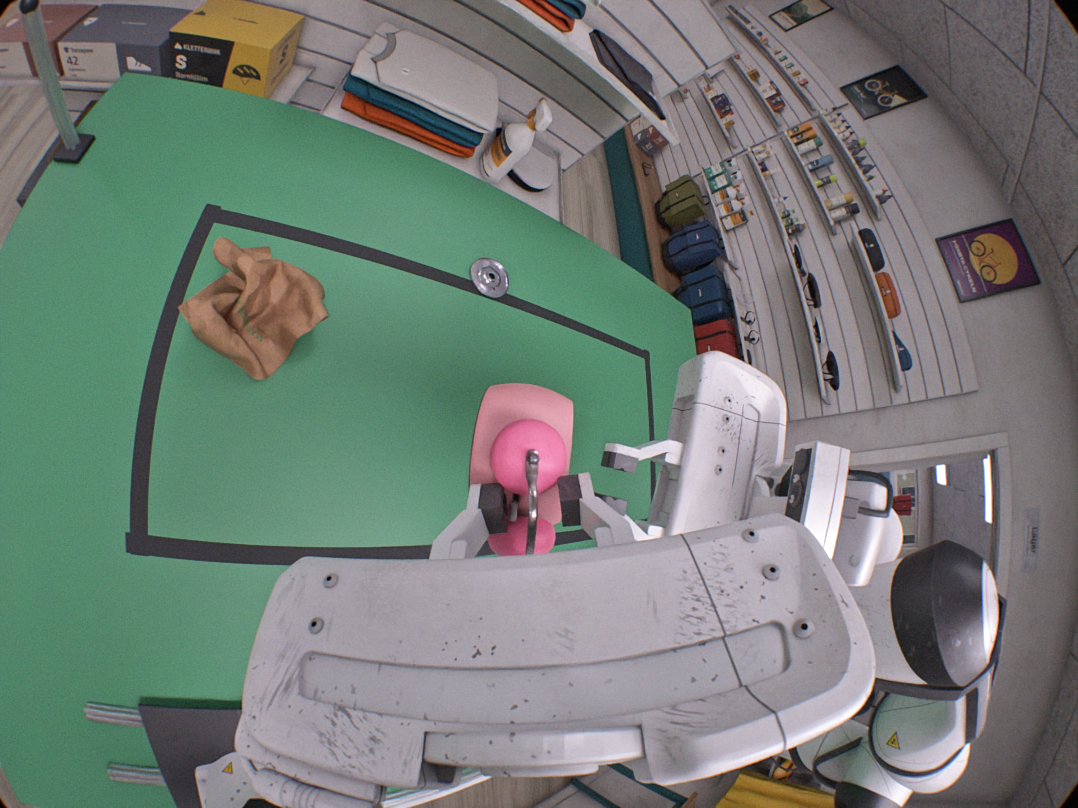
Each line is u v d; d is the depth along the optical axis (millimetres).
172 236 308
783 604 75
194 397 330
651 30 544
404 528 496
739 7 1718
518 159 725
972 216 767
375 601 95
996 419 747
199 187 329
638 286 1043
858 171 1189
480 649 81
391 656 79
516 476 144
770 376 1788
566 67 686
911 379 1129
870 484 144
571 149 995
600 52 508
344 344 478
